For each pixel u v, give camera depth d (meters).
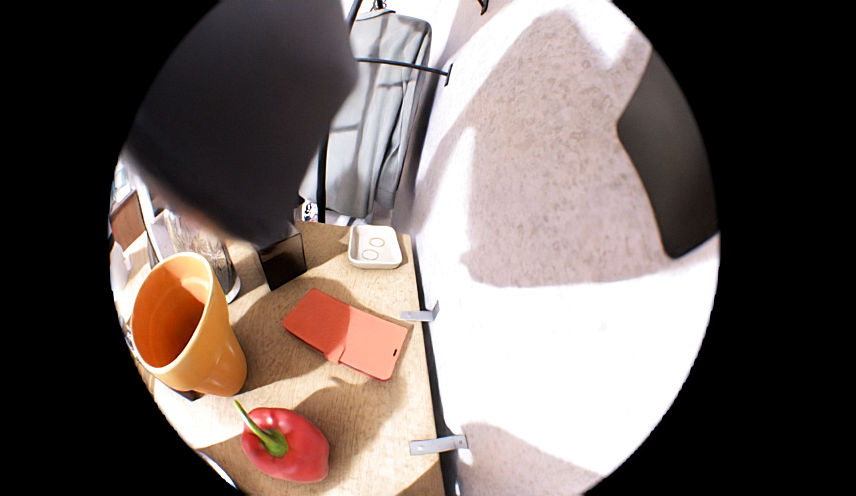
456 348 0.187
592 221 0.065
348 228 0.442
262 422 0.063
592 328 0.054
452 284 0.231
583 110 0.061
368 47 0.359
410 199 0.712
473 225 0.198
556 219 0.090
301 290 0.262
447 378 0.189
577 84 0.058
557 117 0.083
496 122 0.160
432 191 0.394
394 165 0.539
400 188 1.288
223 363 0.080
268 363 0.150
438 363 0.225
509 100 0.135
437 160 0.382
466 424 0.121
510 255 0.131
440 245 0.299
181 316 0.084
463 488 0.062
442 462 0.121
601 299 0.054
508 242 0.136
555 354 0.071
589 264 0.065
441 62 0.456
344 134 0.542
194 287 0.106
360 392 0.162
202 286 0.111
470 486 0.059
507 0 0.081
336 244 0.381
